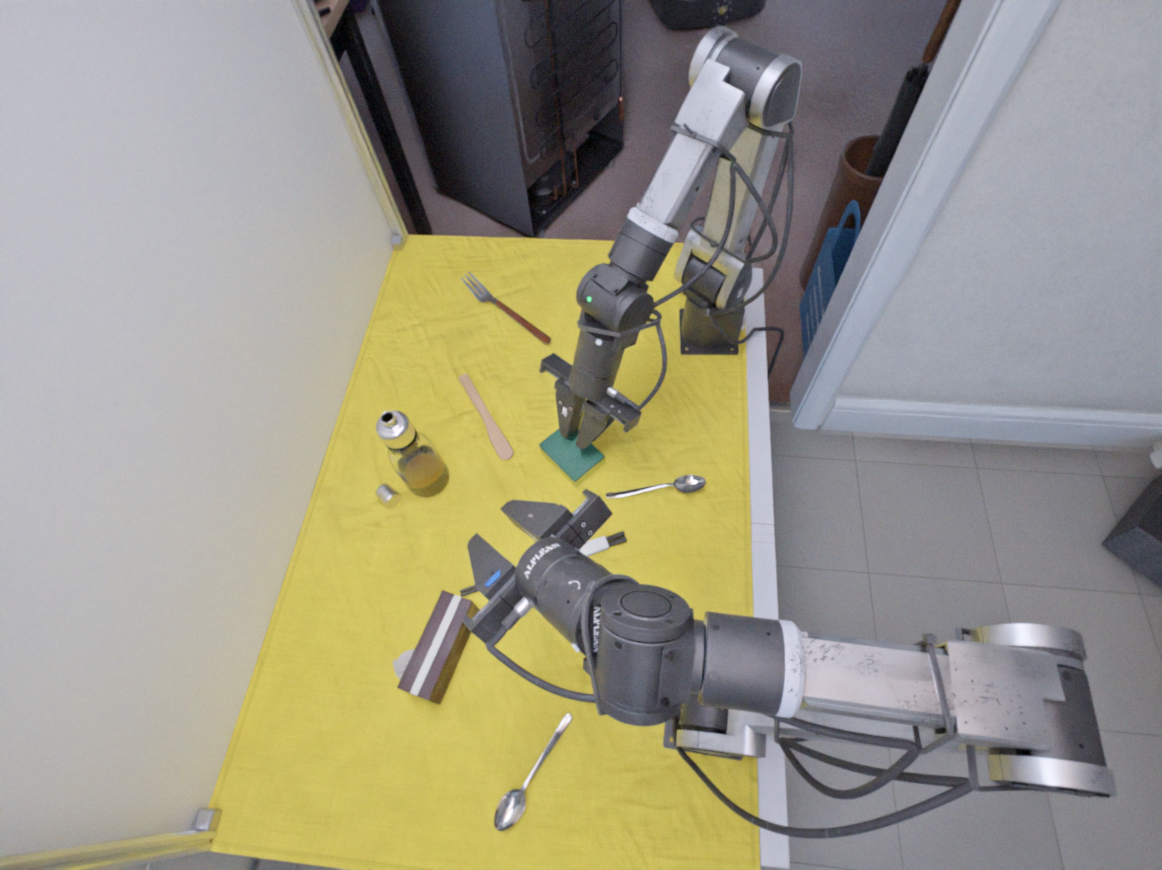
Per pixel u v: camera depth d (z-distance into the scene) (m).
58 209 0.479
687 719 0.582
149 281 0.569
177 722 0.639
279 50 0.738
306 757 0.713
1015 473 1.573
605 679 0.386
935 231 1.066
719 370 0.933
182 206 0.603
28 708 0.480
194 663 0.659
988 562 1.471
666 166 0.620
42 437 0.477
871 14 2.560
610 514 0.525
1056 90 0.838
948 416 1.549
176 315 0.604
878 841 1.225
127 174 0.539
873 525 1.530
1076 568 1.452
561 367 0.792
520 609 0.477
